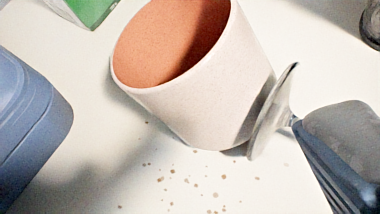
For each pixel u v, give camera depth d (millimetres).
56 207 239
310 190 202
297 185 205
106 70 280
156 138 242
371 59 226
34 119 216
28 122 214
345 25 242
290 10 259
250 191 211
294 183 206
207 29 220
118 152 245
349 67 228
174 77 238
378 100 214
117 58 189
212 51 144
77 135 260
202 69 145
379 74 221
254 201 208
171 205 219
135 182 232
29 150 228
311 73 233
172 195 222
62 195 242
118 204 229
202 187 219
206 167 224
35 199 246
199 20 213
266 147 220
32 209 243
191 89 151
